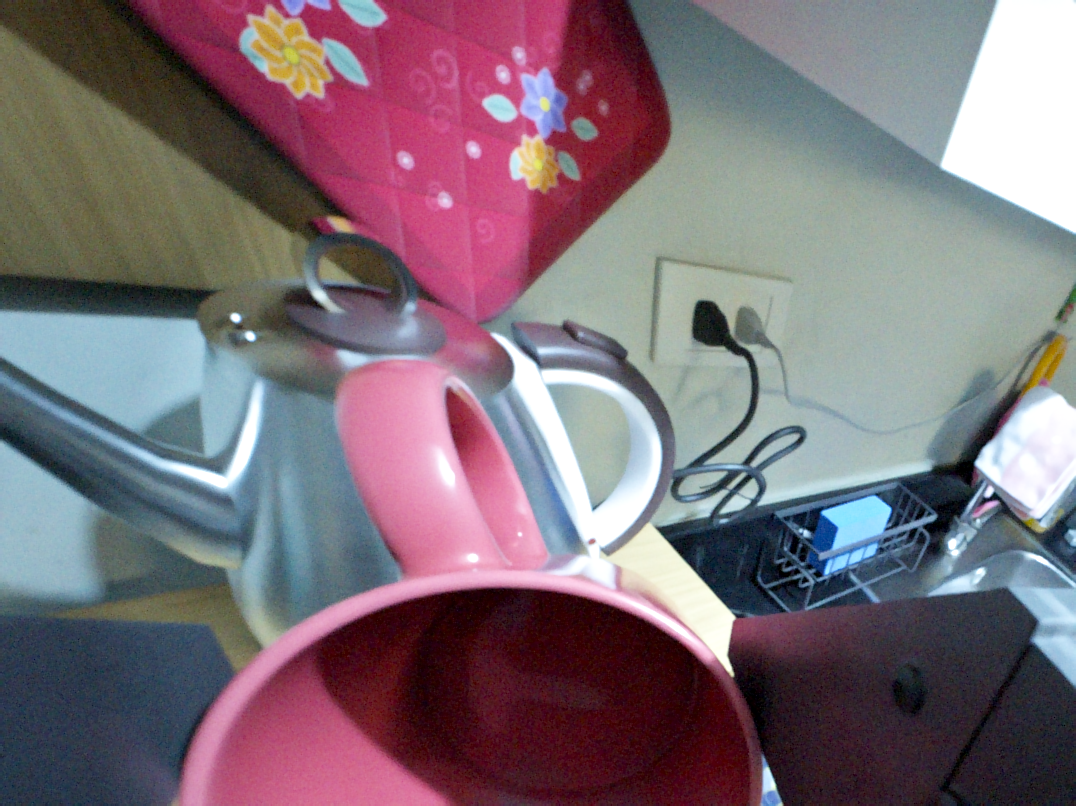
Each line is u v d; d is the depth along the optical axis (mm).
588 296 351
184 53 180
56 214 197
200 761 72
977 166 208
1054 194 251
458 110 241
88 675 59
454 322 238
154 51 188
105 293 225
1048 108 212
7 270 198
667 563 444
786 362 505
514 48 243
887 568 818
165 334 243
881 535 670
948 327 639
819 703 82
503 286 297
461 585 80
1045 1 179
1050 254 680
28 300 214
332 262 252
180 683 73
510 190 273
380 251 199
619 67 278
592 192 303
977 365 745
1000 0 168
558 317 348
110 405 246
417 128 234
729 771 128
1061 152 235
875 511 667
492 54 239
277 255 239
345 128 218
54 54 177
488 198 268
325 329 196
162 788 69
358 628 88
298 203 233
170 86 195
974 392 792
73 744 57
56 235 200
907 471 819
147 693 67
